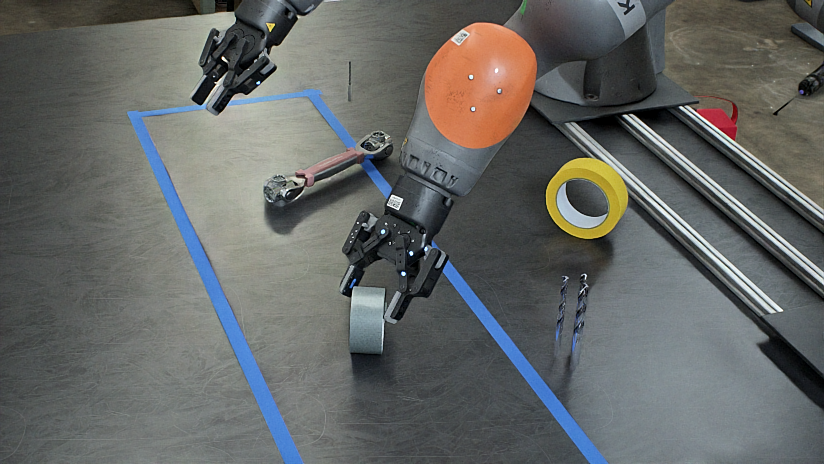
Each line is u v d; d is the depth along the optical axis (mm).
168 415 1421
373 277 1684
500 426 1426
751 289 1661
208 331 1564
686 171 1946
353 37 2408
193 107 2115
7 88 2155
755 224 1804
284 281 1668
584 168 1738
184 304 1613
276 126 2065
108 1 4884
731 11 5042
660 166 1993
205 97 1699
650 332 1597
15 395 1441
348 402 1454
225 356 1521
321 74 2253
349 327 1582
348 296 1546
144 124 2054
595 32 1474
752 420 1452
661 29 2217
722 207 1870
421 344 1557
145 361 1506
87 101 2121
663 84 2206
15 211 1799
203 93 1694
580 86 2108
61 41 2341
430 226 1491
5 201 1822
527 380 1502
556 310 1632
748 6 5100
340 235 1774
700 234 1814
